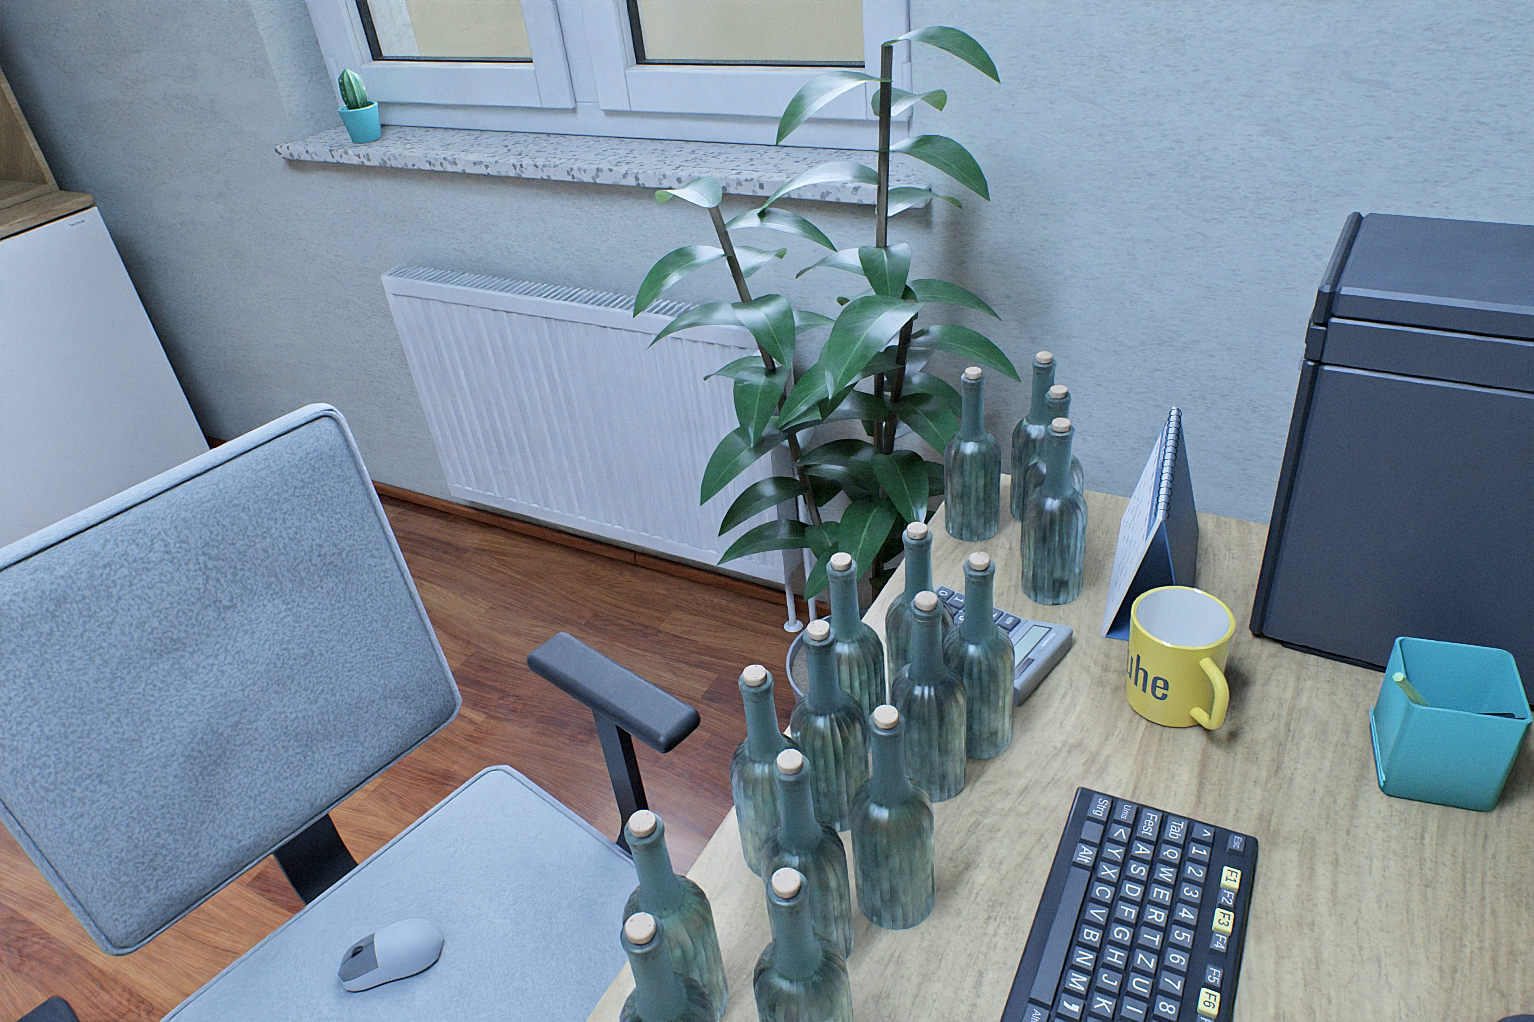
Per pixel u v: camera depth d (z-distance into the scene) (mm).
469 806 1291
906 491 1345
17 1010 1643
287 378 2755
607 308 1928
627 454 2120
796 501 2094
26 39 2512
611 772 1241
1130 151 1430
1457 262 801
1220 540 1118
